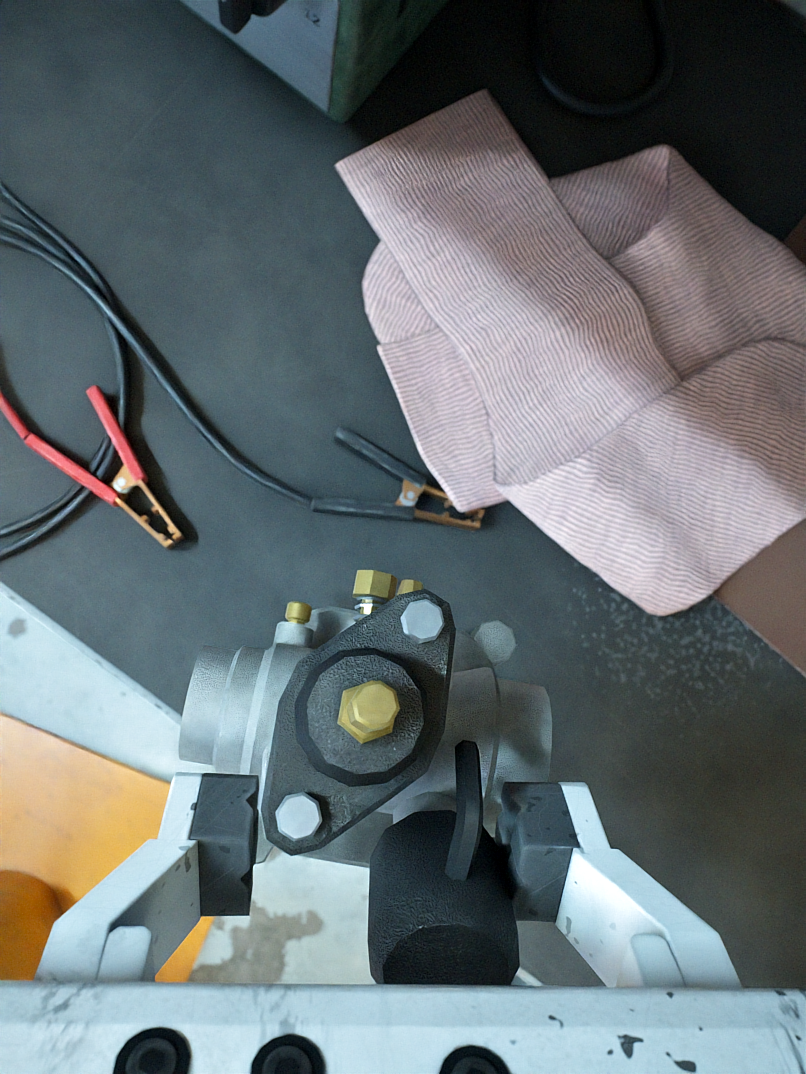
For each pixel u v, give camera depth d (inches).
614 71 16.88
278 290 15.56
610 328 15.56
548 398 15.68
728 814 15.42
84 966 4.47
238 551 14.93
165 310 15.27
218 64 15.92
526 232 16.00
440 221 15.84
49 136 15.38
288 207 15.76
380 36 14.01
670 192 15.79
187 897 5.41
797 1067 3.93
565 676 15.36
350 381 15.52
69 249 15.02
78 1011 3.94
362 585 6.87
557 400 15.70
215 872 5.49
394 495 15.37
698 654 15.70
